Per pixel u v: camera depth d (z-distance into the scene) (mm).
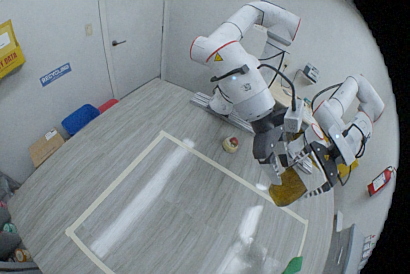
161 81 1005
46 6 468
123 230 429
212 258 370
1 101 587
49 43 697
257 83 190
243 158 624
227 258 364
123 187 527
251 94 198
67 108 1187
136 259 369
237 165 601
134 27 1244
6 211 513
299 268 251
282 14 234
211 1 1063
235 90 215
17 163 906
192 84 2140
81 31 847
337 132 129
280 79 1213
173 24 1572
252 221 442
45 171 536
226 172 579
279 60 384
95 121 734
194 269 349
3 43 355
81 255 353
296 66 966
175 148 647
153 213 473
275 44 343
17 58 499
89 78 1219
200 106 825
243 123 731
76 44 892
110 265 347
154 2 1168
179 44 1768
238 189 530
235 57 189
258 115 206
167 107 819
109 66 1318
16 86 653
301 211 432
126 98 862
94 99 1422
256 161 615
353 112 558
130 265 354
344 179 750
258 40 1096
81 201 477
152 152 630
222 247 392
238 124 733
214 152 641
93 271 323
